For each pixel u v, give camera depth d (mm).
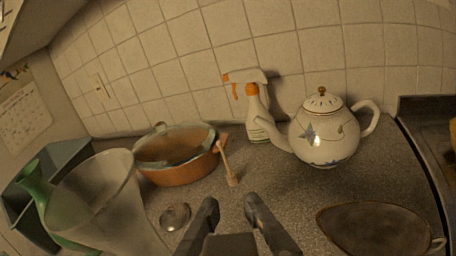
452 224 153
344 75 447
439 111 364
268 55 481
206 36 495
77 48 627
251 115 481
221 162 494
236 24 457
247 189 397
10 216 298
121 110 746
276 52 470
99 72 665
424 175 260
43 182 259
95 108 790
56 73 741
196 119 664
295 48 450
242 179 425
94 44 597
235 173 447
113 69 639
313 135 329
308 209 314
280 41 451
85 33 578
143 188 491
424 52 322
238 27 460
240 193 393
